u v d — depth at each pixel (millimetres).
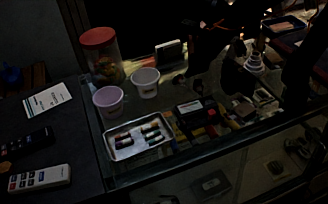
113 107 732
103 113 752
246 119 696
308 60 606
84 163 669
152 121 742
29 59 1966
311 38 569
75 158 683
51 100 855
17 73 1726
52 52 2000
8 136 764
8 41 1822
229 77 748
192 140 982
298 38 929
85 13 1932
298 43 906
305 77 633
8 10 1692
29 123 794
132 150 680
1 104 877
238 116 694
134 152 675
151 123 717
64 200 599
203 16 680
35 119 804
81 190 614
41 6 1759
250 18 616
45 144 727
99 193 604
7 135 768
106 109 731
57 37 1941
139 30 2188
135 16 2098
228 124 1011
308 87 690
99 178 633
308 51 593
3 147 703
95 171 648
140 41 2257
